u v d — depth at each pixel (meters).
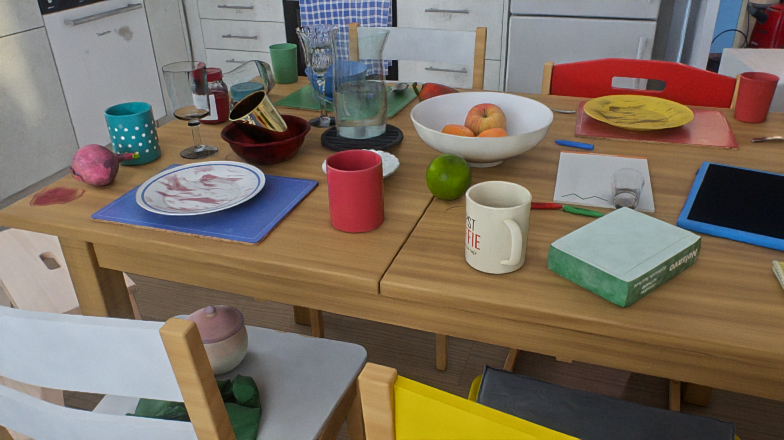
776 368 0.734
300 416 1.003
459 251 0.859
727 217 0.898
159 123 3.316
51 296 1.228
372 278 0.806
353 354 1.132
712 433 0.913
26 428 0.748
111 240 0.933
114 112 1.158
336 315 1.980
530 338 0.831
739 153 1.136
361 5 2.918
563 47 2.696
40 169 2.575
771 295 0.753
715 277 0.789
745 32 4.322
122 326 0.599
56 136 2.628
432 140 1.047
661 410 0.953
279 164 1.141
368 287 0.811
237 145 1.102
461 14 2.861
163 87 3.211
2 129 2.388
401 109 1.391
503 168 1.102
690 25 2.863
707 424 0.932
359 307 0.905
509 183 0.823
